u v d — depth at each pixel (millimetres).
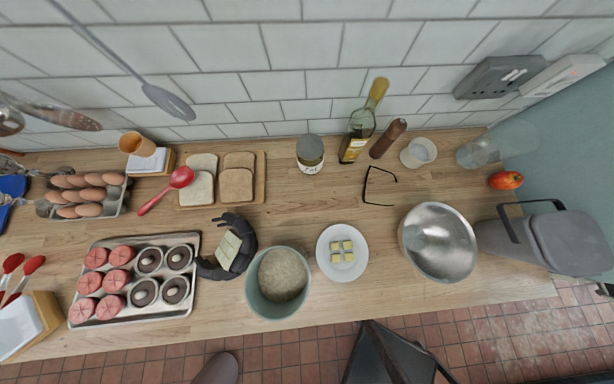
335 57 300
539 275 461
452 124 559
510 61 321
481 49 309
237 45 267
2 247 432
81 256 433
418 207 403
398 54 304
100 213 435
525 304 1256
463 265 382
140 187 489
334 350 1135
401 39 279
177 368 1078
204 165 480
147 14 221
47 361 1065
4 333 354
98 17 220
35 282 413
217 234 460
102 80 304
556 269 316
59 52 255
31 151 503
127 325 396
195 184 450
